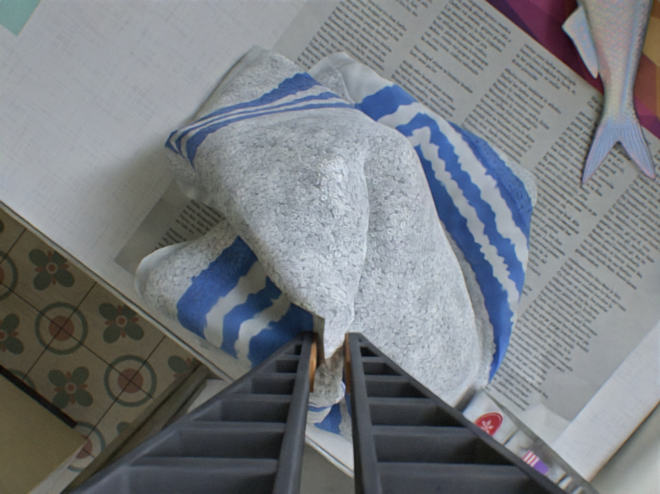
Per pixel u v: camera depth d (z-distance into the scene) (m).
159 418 0.767
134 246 0.276
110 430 1.179
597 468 0.278
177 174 0.249
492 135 0.267
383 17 0.265
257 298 0.167
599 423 0.277
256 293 0.168
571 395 0.275
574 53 0.263
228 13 0.267
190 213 0.274
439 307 0.183
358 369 0.121
